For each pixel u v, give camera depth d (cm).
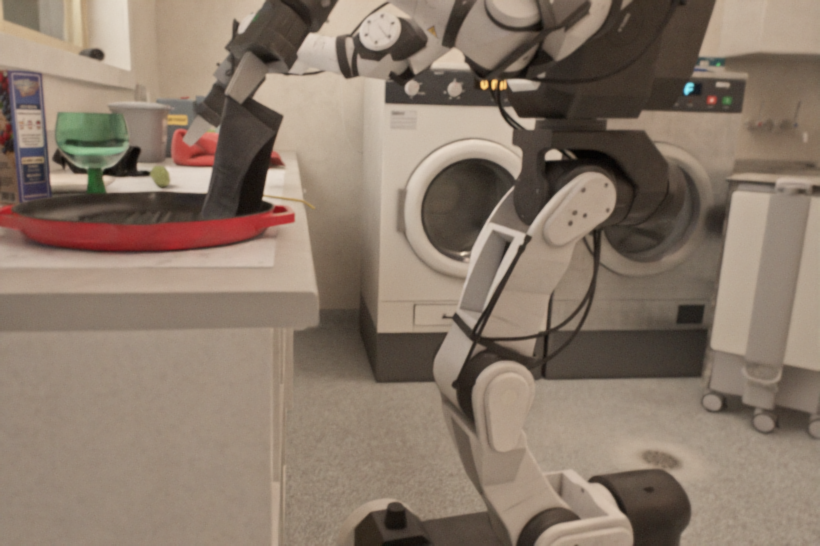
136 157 152.1
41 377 54.7
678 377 284.8
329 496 187.4
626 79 101.4
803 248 215.9
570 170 107.4
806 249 215.5
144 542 59.1
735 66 335.6
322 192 323.8
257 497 59.5
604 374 280.1
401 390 262.0
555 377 277.6
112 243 67.4
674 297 274.9
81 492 57.3
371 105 280.9
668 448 221.6
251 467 58.8
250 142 81.7
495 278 109.5
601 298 271.0
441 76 242.5
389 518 138.5
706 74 255.0
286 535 169.6
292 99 312.4
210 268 63.2
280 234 83.2
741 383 243.1
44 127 102.4
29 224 69.5
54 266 61.8
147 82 279.0
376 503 149.2
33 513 57.2
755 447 223.9
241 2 300.3
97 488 57.4
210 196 86.2
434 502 186.0
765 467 210.7
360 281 327.8
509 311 110.7
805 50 306.9
